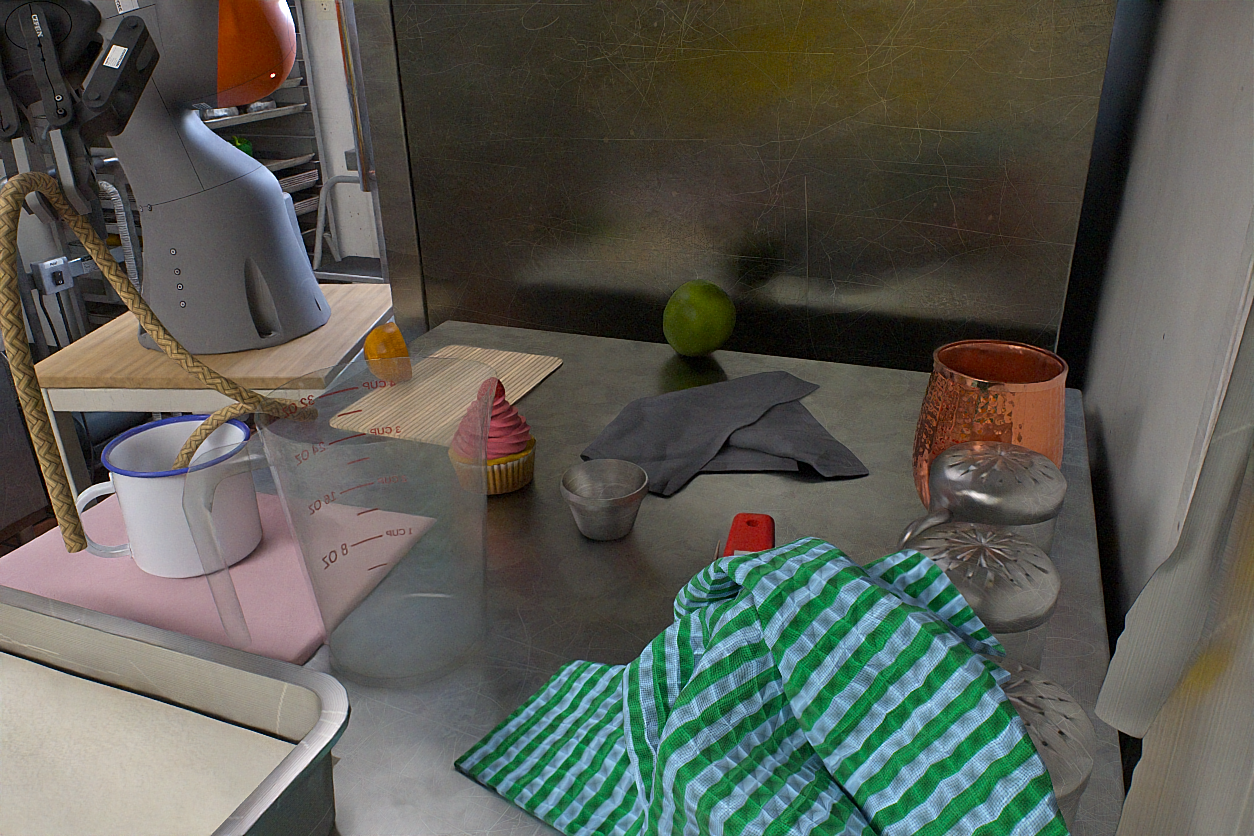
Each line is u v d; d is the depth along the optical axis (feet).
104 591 1.931
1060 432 1.901
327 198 10.205
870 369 2.945
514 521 2.161
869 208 3.060
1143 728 1.030
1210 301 1.620
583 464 2.145
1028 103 2.775
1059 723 1.120
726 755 1.106
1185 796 0.802
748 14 2.960
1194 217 1.854
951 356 2.050
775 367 2.981
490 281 3.698
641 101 3.195
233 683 1.398
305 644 1.757
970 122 2.851
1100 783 1.419
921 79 2.854
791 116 3.035
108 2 3.393
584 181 3.386
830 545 1.260
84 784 1.324
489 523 2.155
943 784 1.065
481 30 3.302
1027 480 1.663
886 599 1.158
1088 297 3.642
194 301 3.771
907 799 1.071
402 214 3.740
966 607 1.365
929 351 3.174
